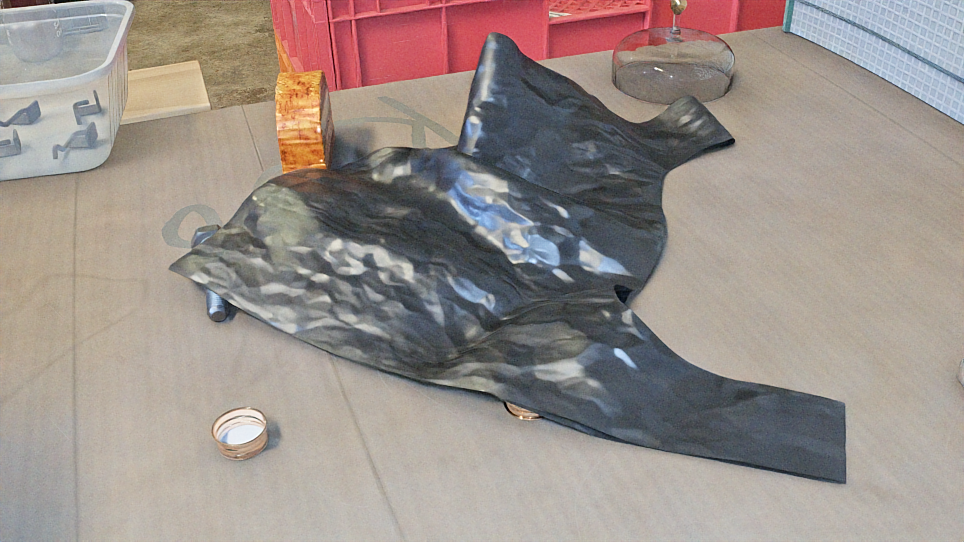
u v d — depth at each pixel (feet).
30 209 2.087
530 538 1.280
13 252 1.935
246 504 1.342
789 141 2.281
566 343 1.530
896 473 1.360
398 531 1.295
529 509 1.323
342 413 1.500
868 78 2.604
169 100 2.594
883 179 2.110
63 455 1.431
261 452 1.430
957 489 1.330
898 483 1.344
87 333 1.693
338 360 1.613
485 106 2.002
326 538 1.287
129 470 1.403
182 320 1.721
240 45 8.243
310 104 2.063
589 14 3.151
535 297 1.741
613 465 1.391
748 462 1.370
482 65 2.022
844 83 2.577
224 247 1.783
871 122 2.363
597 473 1.378
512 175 1.852
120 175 2.214
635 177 2.081
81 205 2.096
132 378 1.584
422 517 1.316
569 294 1.661
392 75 3.041
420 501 1.341
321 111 2.087
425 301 1.674
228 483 1.377
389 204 1.866
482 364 1.515
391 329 1.633
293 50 3.706
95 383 1.575
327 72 2.928
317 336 1.633
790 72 2.650
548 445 1.429
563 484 1.362
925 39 2.397
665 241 1.910
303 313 1.668
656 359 1.527
